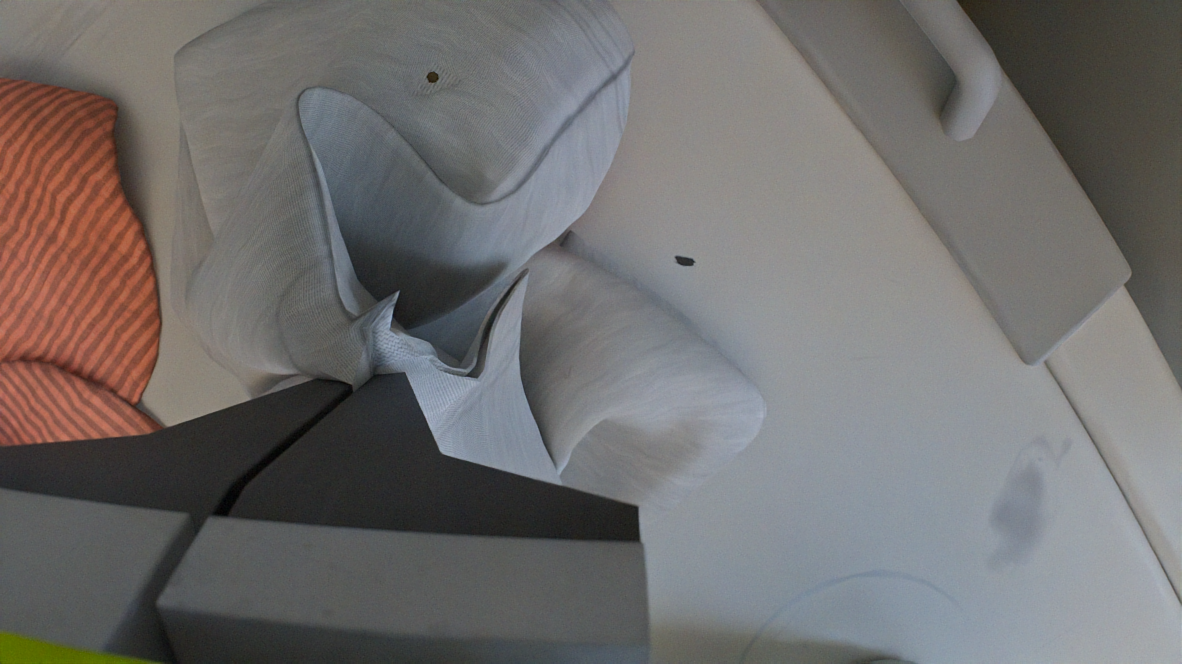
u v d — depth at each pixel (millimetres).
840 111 223
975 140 215
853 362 230
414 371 121
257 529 62
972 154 215
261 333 123
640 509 215
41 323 224
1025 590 237
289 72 189
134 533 60
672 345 203
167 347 229
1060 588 237
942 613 238
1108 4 326
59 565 55
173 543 60
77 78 221
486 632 54
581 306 204
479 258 176
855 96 214
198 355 230
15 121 201
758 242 226
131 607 53
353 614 54
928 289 228
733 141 224
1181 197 287
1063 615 238
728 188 225
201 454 79
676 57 221
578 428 196
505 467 157
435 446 86
